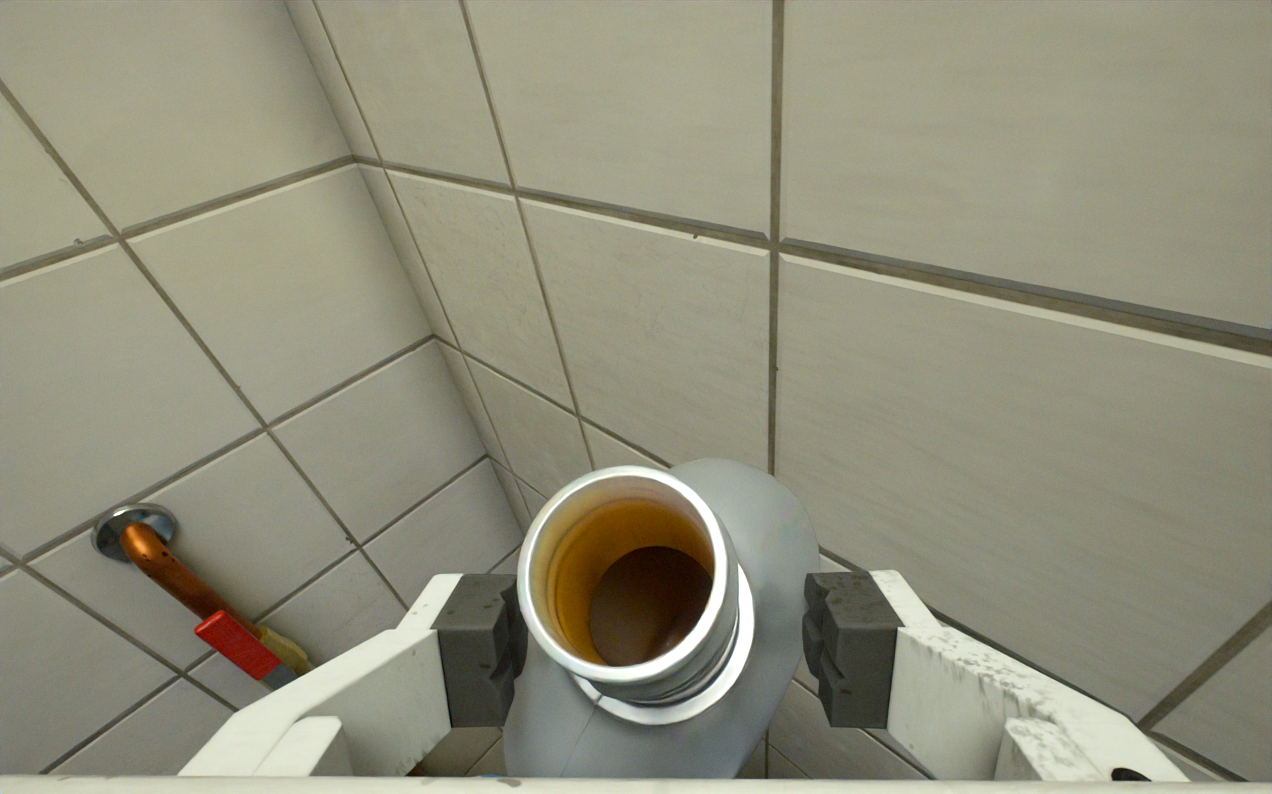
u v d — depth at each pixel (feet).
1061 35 0.361
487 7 0.709
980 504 0.608
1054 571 0.590
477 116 0.854
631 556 0.469
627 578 0.493
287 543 1.492
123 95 0.978
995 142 0.417
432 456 1.735
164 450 1.212
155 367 1.149
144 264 1.079
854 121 0.479
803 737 1.334
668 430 0.978
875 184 0.496
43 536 1.115
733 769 0.295
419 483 1.736
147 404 1.161
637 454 1.113
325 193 1.261
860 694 0.263
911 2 0.406
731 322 0.719
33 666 1.179
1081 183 0.396
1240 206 0.348
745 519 0.327
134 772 1.413
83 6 0.910
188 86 1.034
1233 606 0.484
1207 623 0.508
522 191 0.882
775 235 0.599
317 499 1.509
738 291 0.681
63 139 0.946
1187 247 0.376
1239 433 0.413
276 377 1.325
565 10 0.626
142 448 1.182
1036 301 0.458
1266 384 0.387
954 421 0.573
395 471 1.657
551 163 0.793
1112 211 0.392
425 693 0.257
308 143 1.204
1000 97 0.400
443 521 1.862
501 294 1.138
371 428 1.551
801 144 0.522
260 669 1.354
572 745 0.281
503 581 0.298
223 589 1.412
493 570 2.132
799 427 0.740
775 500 0.348
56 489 1.103
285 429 1.382
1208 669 0.531
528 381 1.292
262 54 1.095
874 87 0.453
